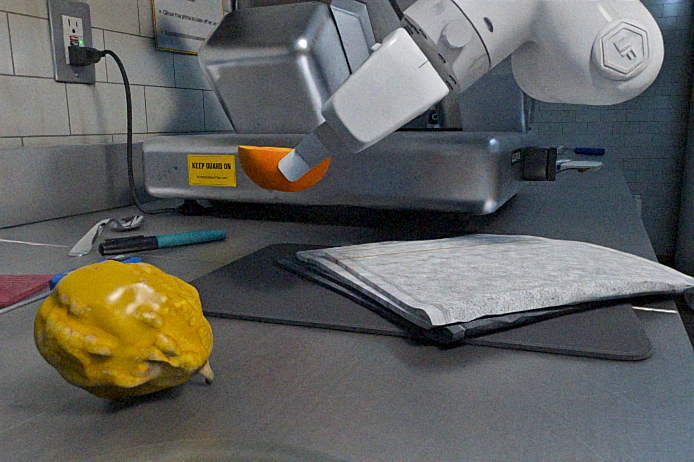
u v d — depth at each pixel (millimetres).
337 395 266
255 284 440
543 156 762
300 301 396
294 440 229
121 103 905
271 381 282
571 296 352
